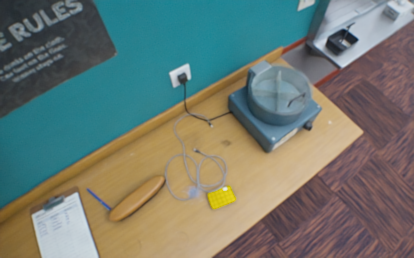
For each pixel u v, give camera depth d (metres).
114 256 0.811
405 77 2.398
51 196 0.910
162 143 1.030
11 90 0.538
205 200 0.913
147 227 0.863
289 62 1.461
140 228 0.861
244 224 0.871
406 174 1.874
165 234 0.853
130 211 0.852
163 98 0.967
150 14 0.643
